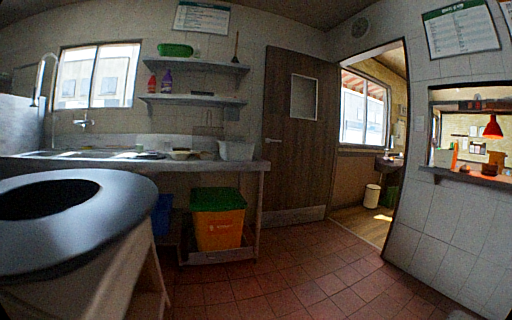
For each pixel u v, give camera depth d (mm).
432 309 538
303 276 1131
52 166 668
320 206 2048
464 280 497
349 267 1183
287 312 806
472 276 452
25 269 81
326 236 1710
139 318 501
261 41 1732
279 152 1795
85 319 147
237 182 1847
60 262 138
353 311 747
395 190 2380
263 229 1863
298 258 1358
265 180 1789
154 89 1329
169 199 1404
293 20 1822
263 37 1732
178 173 1628
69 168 732
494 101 405
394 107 2717
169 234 1141
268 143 1748
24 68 772
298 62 1734
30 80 851
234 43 1640
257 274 1156
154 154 1232
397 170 2558
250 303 876
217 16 1522
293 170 1869
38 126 923
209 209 1124
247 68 1472
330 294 925
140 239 548
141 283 670
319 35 1971
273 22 1743
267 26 1728
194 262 1093
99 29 1116
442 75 783
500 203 402
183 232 1632
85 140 1239
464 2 416
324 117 1906
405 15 937
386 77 2555
